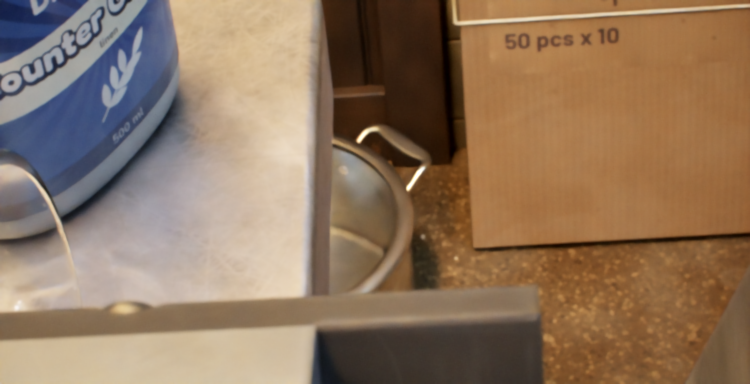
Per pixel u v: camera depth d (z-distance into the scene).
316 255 0.481
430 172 1.896
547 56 1.687
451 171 1.895
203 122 0.513
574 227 1.787
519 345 0.114
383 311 0.115
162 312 0.117
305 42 0.534
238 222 0.485
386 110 1.854
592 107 1.716
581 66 1.692
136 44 0.485
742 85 1.702
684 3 1.657
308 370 0.109
